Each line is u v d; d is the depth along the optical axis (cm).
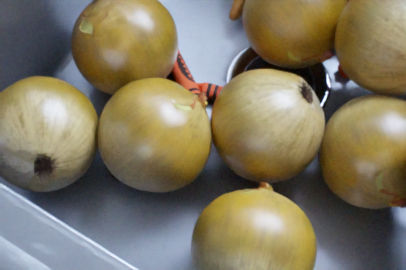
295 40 48.3
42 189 45.6
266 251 39.6
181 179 45.4
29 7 47.5
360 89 54.3
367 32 43.6
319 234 48.8
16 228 30.0
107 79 48.3
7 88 45.7
